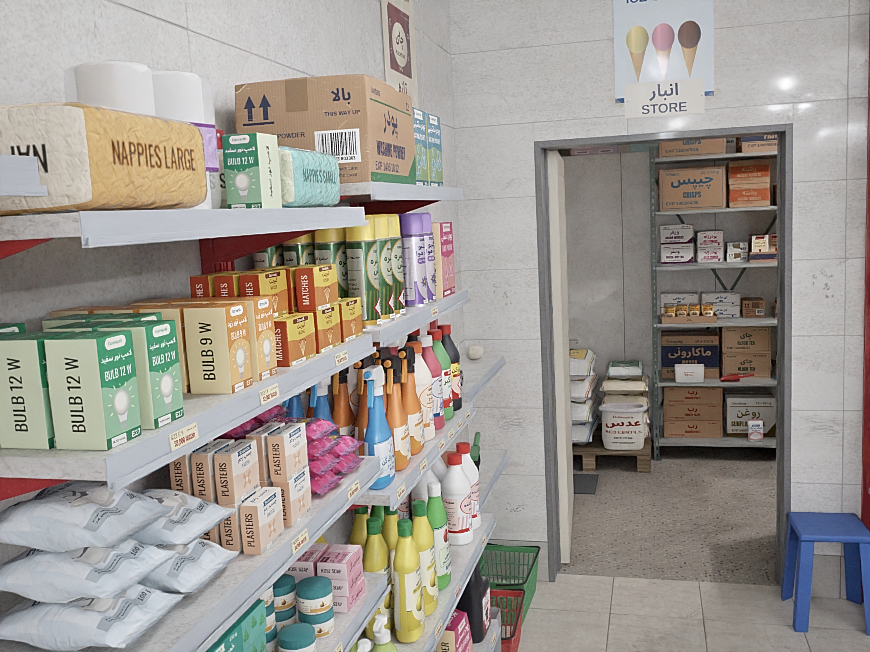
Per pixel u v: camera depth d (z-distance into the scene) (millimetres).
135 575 974
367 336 1655
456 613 2306
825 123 3580
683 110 3706
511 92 3879
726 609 3797
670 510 5048
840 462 3759
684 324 5864
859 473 3746
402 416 1947
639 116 3754
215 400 1124
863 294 3639
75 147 866
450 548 2370
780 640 3511
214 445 1282
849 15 3504
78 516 943
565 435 4261
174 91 1249
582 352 6210
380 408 1822
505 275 4006
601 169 6348
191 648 1017
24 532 945
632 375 6014
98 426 893
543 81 3838
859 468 3743
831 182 3607
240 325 1184
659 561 4340
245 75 1933
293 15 2199
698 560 4328
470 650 2325
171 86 1246
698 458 6036
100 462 867
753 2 3582
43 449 914
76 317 1107
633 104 3753
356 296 1762
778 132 3694
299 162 1418
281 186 1407
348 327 1603
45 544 943
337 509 1486
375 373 1794
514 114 3890
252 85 1753
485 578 2613
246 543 1238
